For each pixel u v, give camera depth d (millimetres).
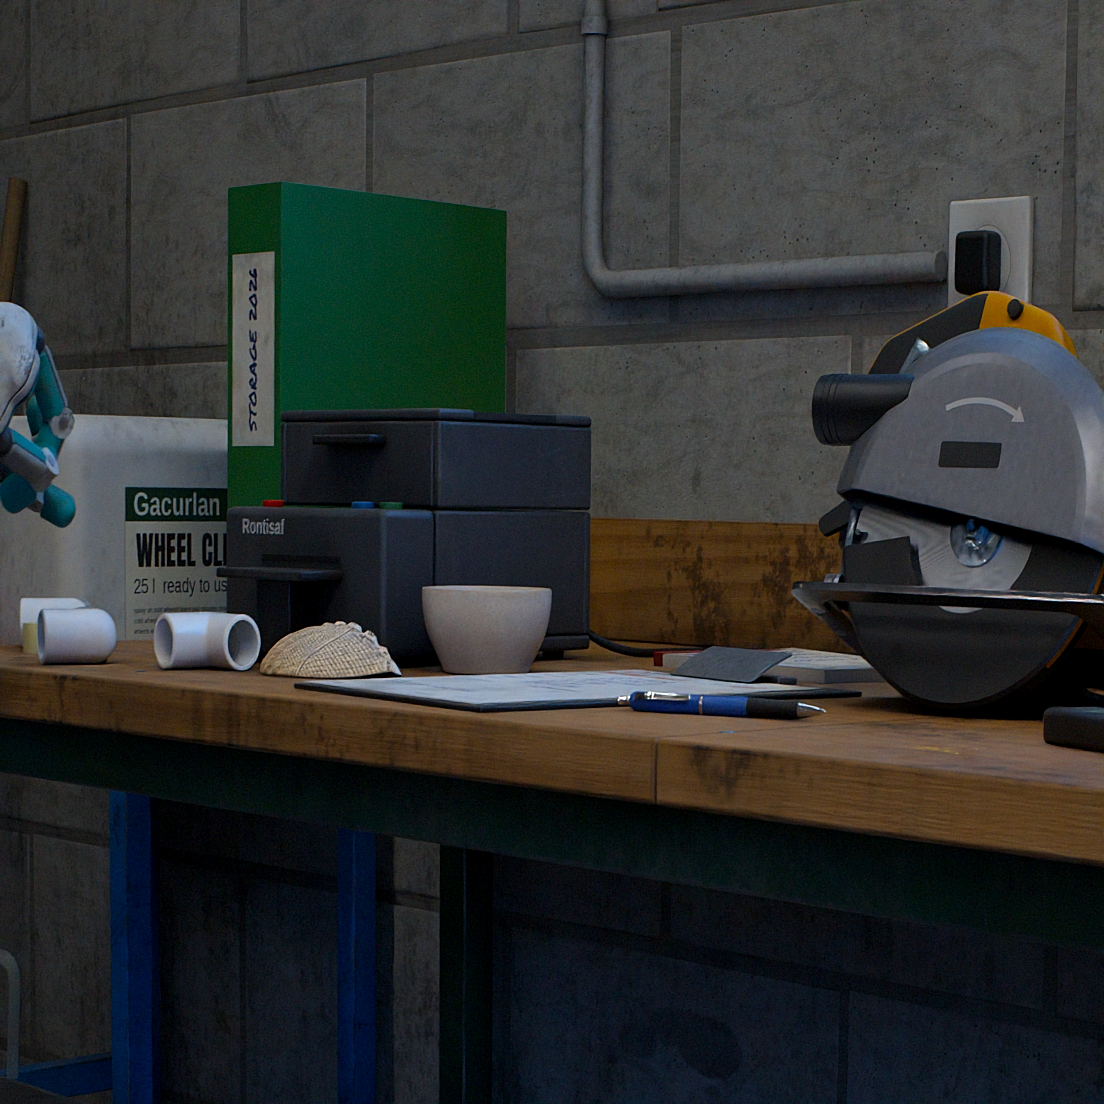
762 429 2322
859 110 2218
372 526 1969
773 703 1592
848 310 2242
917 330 1750
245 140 2828
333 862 2800
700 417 2375
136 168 2976
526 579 2088
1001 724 1596
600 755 1487
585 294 2470
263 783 1789
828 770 1366
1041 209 2092
